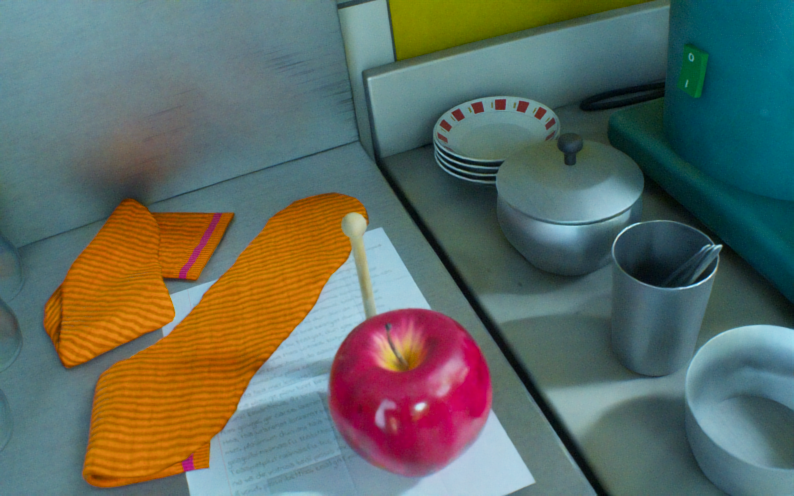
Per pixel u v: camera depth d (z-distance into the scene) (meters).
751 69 0.424
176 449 0.380
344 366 0.331
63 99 0.523
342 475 0.367
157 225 0.551
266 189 0.594
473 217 0.562
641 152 0.547
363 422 0.318
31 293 0.522
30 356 0.466
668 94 0.520
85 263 0.514
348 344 0.341
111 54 0.518
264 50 0.561
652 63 0.691
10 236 0.566
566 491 0.343
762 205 0.458
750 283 0.465
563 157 0.484
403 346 0.345
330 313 0.466
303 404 0.408
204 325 0.461
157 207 0.594
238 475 0.373
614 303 0.409
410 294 0.471
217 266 0.520
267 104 0.588
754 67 0.421
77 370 0.450
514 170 0.488
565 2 0.645
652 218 0.534
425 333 0.340
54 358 0.462
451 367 0.320
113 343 0.455
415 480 0.359
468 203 0.578
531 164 0.484
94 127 0.544
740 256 0.488
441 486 0.354
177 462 0.375
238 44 0.551
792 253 0.420
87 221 0.586
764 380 0.383
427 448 0.317
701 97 0.469
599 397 0.411
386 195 0.565
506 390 0.399
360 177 0.590
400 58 0.622
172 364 0.430
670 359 0.405
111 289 0.492
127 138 0.560
